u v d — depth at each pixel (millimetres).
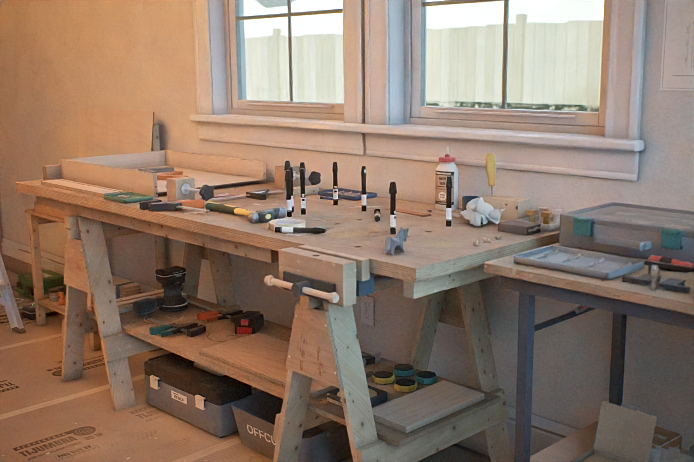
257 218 2674
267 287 3820
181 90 4096
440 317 2996
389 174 3181
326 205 3009
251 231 2556
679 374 2461
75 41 4790
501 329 2903
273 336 3358
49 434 3226
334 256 2238
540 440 2832
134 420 3344
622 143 2435
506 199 2681
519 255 2131
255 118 3644
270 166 3685
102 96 4655
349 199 3115
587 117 2651
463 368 3051
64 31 4867
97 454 3055
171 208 2930
